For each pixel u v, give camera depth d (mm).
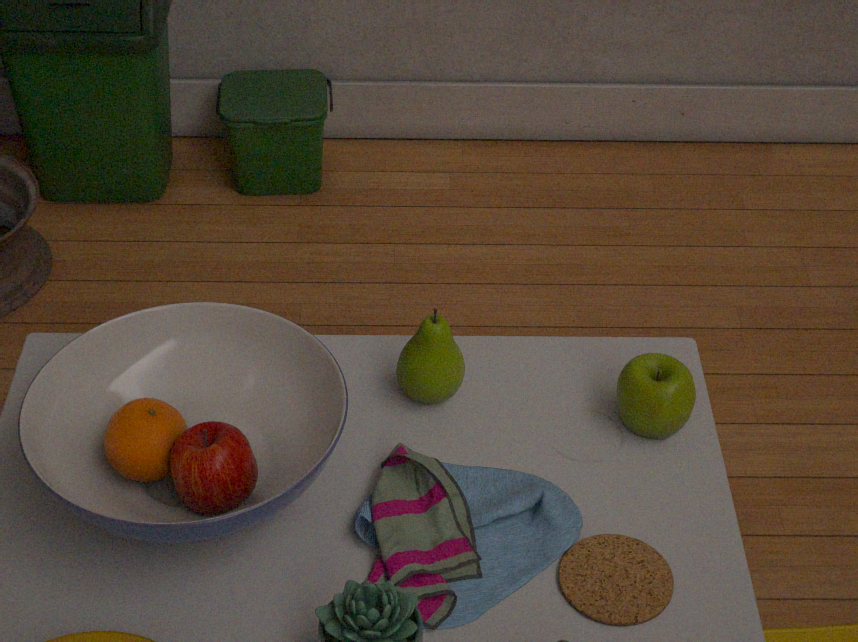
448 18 2974
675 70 3058
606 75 3064
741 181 3040
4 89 3054
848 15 2978
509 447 1365
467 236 2871
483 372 1447
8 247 2643
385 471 1307
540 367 1455
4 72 3046
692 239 2877
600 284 2758
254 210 2927
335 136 3138
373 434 1376
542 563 1251
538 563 1251
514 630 1198
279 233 2868
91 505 1240
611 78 3069
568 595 1220
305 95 2893
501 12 2967
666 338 1494
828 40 3015
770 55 3037
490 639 1190
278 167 2920
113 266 2775
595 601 1216
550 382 1438
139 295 2707
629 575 1238
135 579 1233
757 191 3012
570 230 2893
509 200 2971
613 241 2867
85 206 2928
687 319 2681
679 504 1312
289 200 2957
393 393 1421
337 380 1300
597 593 1222
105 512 1238
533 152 3113
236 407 1365
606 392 1428
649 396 1337
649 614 1206
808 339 2642
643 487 1328
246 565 1247
